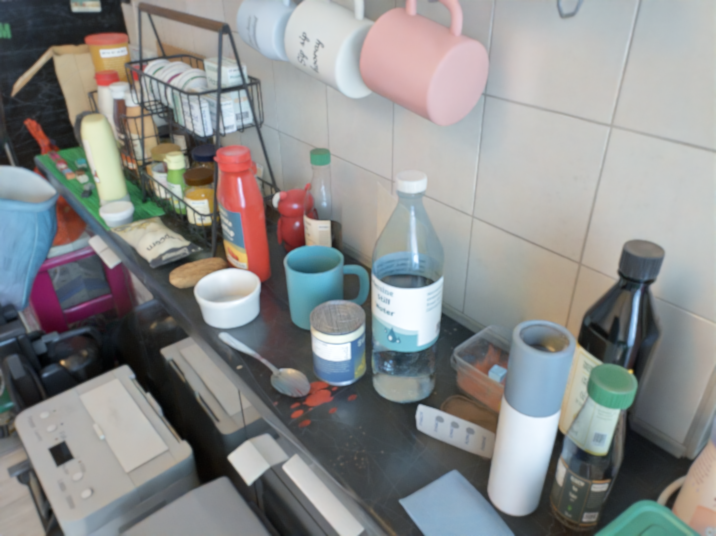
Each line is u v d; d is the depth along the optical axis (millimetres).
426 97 574
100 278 1383
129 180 1253
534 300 693
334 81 689
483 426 642
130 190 1220
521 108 613
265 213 1119
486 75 611
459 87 593
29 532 1533
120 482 1012
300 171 1022
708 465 473
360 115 832
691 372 566
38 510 1542
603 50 524
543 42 567
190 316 829
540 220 645
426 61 566
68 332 1392
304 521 786
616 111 534
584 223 601
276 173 1095
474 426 590
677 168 509
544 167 616
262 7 782
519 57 594
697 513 489
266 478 859
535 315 700
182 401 1138
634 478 581
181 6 1164
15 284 1322
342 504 599
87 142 1044
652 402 613
